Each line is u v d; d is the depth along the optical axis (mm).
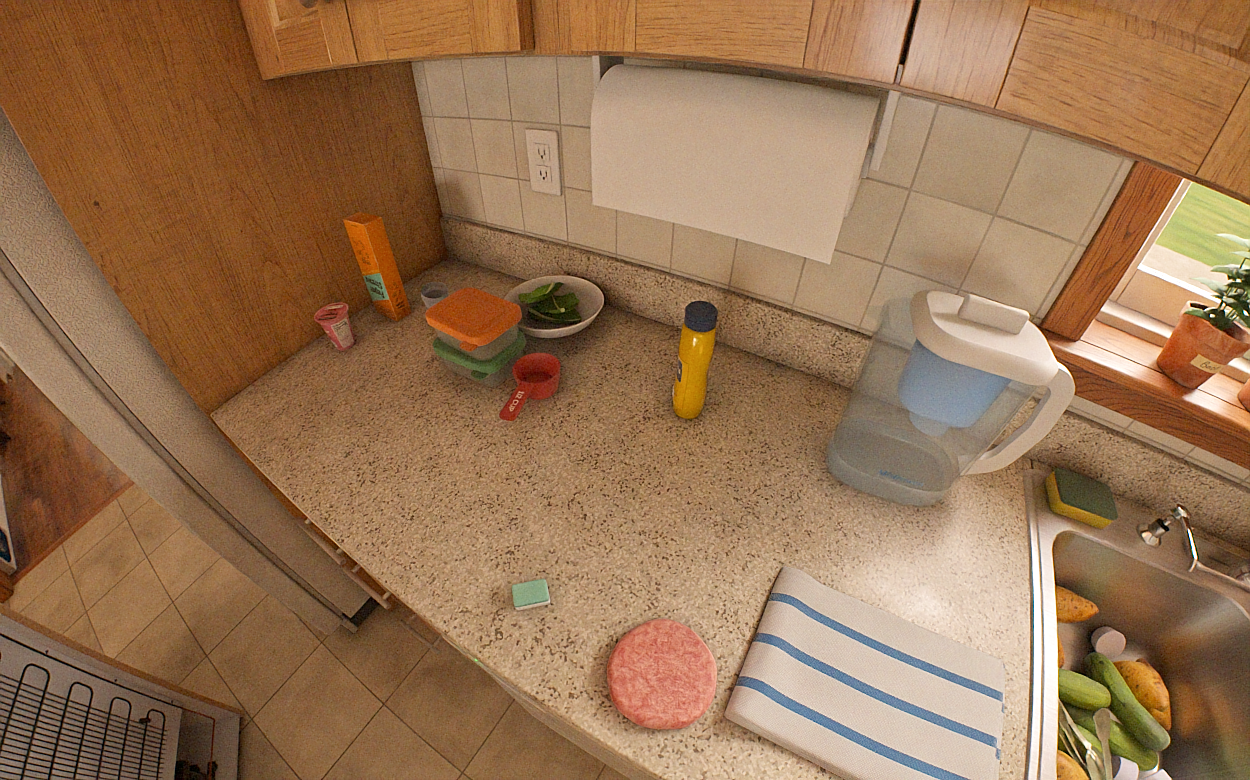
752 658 413
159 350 563
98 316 492
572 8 287
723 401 689
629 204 490
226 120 529
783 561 500
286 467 589
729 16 245
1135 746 403
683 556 508
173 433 644
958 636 422
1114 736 423
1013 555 486
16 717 463
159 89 436
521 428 649
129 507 1510
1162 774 371
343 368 748
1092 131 181
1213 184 165
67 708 566
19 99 307
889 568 487
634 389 708
